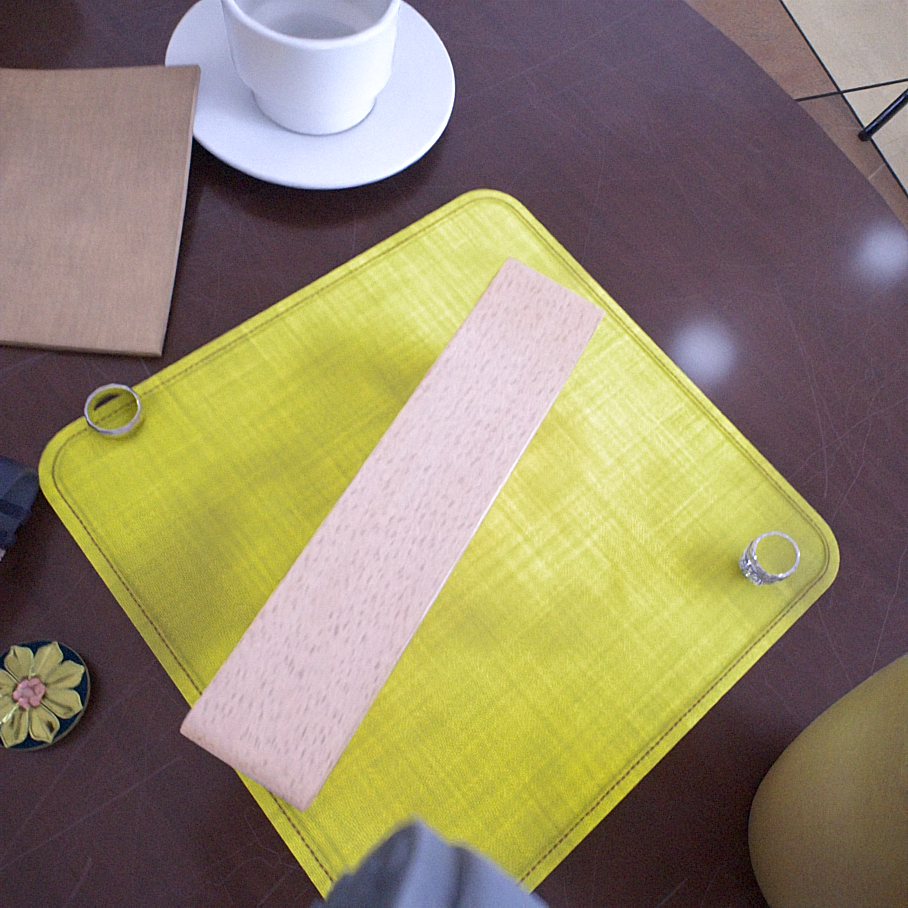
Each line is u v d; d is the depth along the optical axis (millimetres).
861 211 451
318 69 360
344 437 351
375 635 242
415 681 316
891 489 385
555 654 328
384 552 253
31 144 381
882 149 1548
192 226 385
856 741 215
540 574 340
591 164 436
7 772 287
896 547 373
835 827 210
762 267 426
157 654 306
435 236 398
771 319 413
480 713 315
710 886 306
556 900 297
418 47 429
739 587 350
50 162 378
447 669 319
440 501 262
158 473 333
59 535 321
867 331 419
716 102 468
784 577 343
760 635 343
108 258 364
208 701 229
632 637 335
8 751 290
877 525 376
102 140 381
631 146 445
